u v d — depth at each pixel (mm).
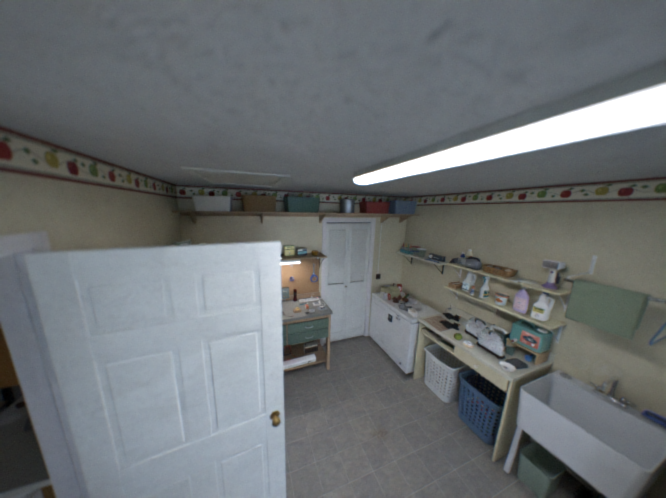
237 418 1187
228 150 935
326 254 3140
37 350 806
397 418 2227
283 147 874
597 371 1624
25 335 785
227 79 422
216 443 1159
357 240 3289
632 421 1410
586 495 1596
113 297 848
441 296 2937
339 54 349
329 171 1387
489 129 609
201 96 488
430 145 806
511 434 1869
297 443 1970
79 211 987
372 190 2574
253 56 357
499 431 1795
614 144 759
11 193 707
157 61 374
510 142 570
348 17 282
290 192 2764
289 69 388
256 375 1187
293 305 2863
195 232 2474
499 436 1797
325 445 1958
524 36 306
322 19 285
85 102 527
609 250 1541
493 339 1943
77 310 806
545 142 534
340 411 2293
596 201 1587
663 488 1380
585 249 1651
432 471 1777
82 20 294
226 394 1132
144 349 927
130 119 624
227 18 287
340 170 1345
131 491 1015
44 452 887
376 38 315
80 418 874
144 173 1616
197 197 2173
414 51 339
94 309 829
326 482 1691
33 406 843
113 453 951
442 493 1639
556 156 929
